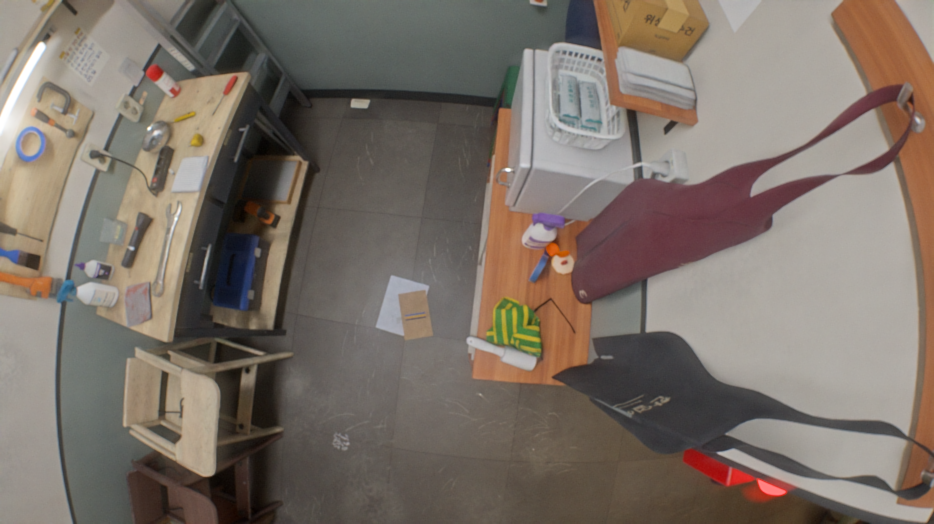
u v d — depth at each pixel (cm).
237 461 120.4
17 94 33.9
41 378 54.7
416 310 174.3
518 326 98.0
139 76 87.4
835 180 23.7
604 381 69.6
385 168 192.8
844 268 22.3
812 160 27.1
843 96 20.7
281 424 159.5
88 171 75.3
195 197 93.5
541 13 125.5
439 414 162.6
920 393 9.4
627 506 148.3
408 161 193.7
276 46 154.5
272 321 156.1
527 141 77.2
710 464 39.1
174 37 99.0
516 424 161.3
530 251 105.9
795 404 26.0
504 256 105.5
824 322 24.4
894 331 14.5
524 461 156.6
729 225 38.0
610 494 150.6
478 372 97.6
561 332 100.2
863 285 19.4
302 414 161.2
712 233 41.7
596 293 84.8
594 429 159.9
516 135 88.2
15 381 42.6
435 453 157.7
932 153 9.0
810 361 25.4
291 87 181.8
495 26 137.5
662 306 62.4
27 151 46.8
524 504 150.7
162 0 84.2
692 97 49.2
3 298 41.9
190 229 91.8
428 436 159.9
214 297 140.7
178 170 95.2
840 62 19.8
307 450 156.5
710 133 49.1
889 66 12.1
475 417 162.3
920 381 9.8
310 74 180.7
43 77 45.0
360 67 174.4
